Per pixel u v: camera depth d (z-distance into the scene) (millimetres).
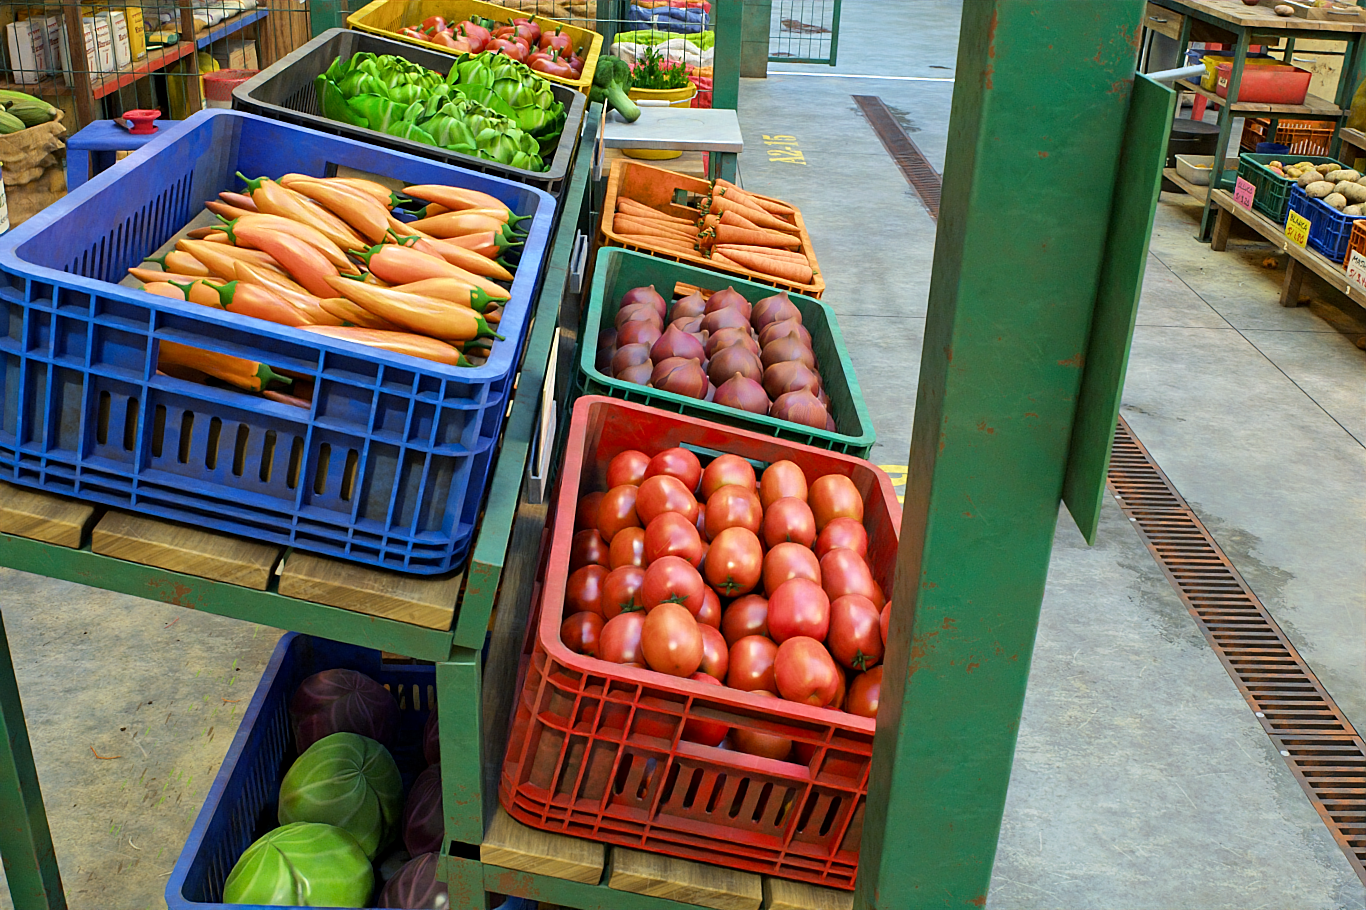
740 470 1387
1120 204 719
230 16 5710
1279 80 4698
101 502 941
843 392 1735
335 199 1227
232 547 955
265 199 1130
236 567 943
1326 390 3593
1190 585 2635
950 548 807
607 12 4080
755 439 1485
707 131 2652
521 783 1070
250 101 1378
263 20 6110
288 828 1432
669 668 1077
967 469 784
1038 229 722
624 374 1647
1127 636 2443
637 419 1472
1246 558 2727
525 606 1374
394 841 1621
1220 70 4728
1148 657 2383
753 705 1025
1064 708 2234
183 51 5020
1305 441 3277
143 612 2383
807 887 1111
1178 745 2153
